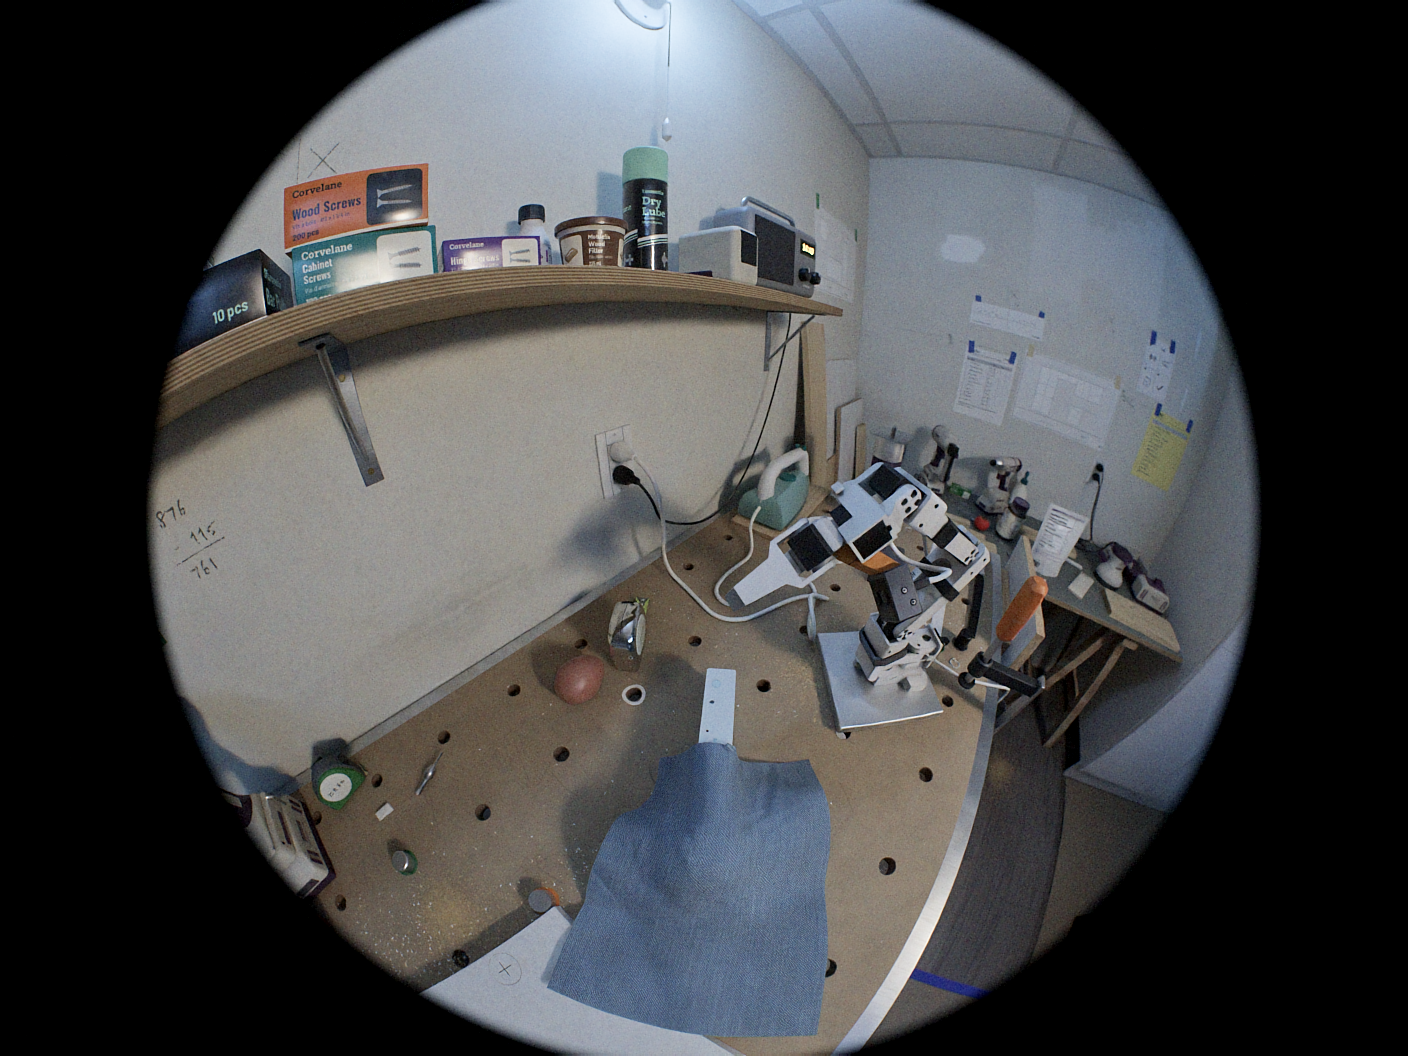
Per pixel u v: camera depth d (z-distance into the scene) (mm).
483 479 382
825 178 690
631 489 600
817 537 245
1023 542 579
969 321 961
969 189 693
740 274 405
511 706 388
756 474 949
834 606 565
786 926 177
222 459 120
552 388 414
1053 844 489
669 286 295
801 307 511
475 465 367
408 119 120
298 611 214
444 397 308
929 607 314
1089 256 518
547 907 175
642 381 530
